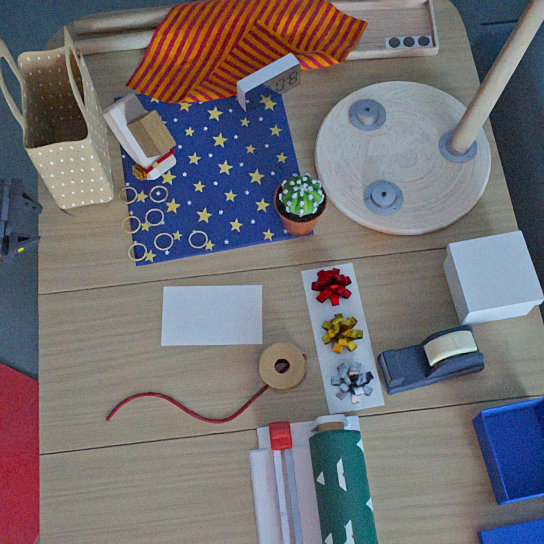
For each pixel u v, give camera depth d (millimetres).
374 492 1169
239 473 1185
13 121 2312
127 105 1310
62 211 1361
